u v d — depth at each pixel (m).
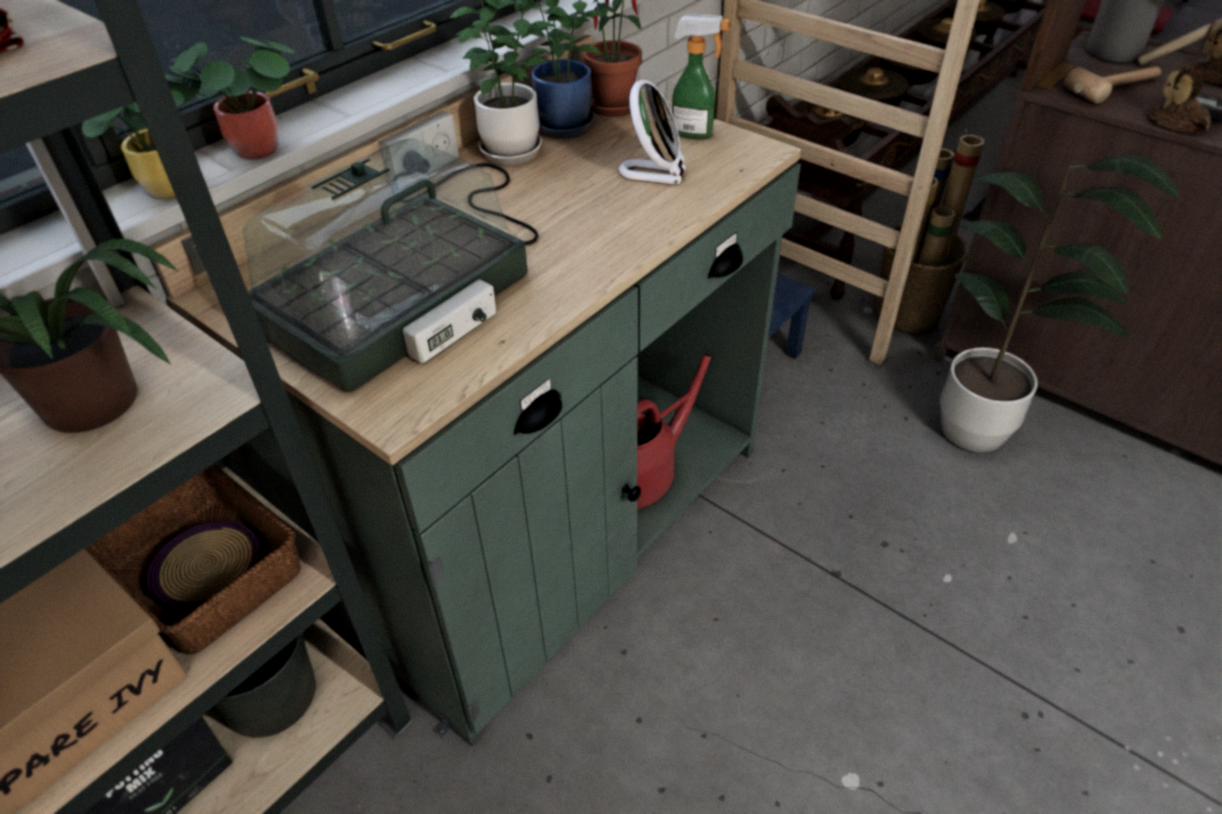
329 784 1.684
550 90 1.645
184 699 1.254
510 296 1.357
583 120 1.711
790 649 1.875
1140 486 2.181
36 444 1.063
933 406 2.392
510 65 1.525
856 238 2.972
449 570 1.344
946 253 2.489
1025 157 2.044
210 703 1.287
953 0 3.153
